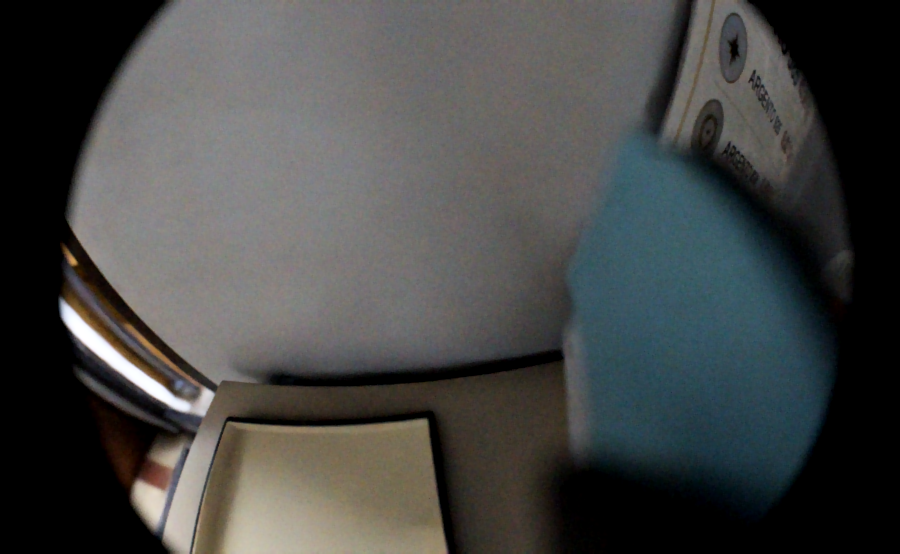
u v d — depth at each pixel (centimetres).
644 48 6.2
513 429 15.7
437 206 10.6
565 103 8.1
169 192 6.2
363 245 11.2
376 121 7.6
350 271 12.1
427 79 6.9
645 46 6.1
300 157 7.7
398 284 13.4
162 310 10.3
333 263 11.5
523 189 10.7
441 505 9.7
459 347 19.7
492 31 5.9
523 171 10.1
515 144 9.2
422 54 6.2
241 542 5.4
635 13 5.1
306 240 10.2
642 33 5.7
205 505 5.6
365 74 6.3
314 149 7.7
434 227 11.3
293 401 15.1
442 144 8.7
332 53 5.5
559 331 21.6
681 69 5.7
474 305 16.1
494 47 6.4
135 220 6.0
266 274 10.9
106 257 5.9
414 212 10.6
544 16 5.6
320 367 18.4
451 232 11.7
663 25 5.2
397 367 20.3
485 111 8.0
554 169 10.2
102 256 5.7
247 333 13.8
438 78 6.9
